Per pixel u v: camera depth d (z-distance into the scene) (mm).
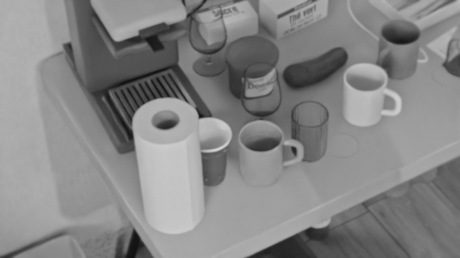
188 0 2246
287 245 2590
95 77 1967
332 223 2734
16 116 2204
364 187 1875
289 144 1840
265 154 1809
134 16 1775
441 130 1962
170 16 1784
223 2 2241
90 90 1989
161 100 1715
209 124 1849
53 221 2473
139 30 1768
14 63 2110
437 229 2711
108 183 1923
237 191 1869
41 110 2229
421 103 2013
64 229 2511
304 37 2156
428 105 2009
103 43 1921
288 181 1883
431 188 2809
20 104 2188
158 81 2008
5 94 2150
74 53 1986
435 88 2041
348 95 1932
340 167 1903
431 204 2770
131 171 1909
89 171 2427
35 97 2197
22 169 2311
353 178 1884
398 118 1986
